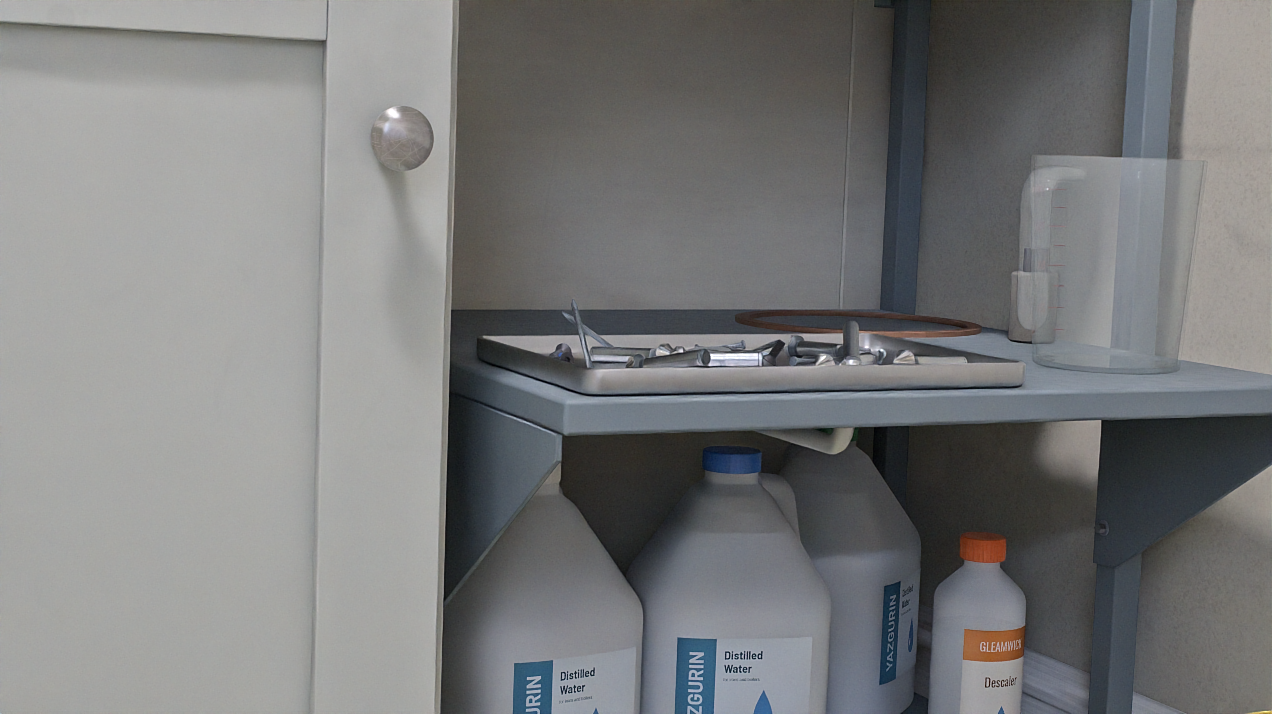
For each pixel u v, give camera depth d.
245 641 1.060
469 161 1.680
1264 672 1.448
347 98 1.042
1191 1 1.514
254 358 1.045
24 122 0.983
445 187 1.070
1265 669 1.447
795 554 1.464
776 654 1.441
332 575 1.067
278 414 1.053
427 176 1.065
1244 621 1.467
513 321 1.555
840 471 1.660
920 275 1.867
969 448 1.795
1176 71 1.530
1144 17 1.477
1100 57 1.616
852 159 1.835
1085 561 1.640
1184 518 1.435
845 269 1.845
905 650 1.681
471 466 1.214
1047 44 1.681
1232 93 1.473
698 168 1.770
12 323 0.992
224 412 1.041
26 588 1.009
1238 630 1.473
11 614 1.007
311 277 1.053
